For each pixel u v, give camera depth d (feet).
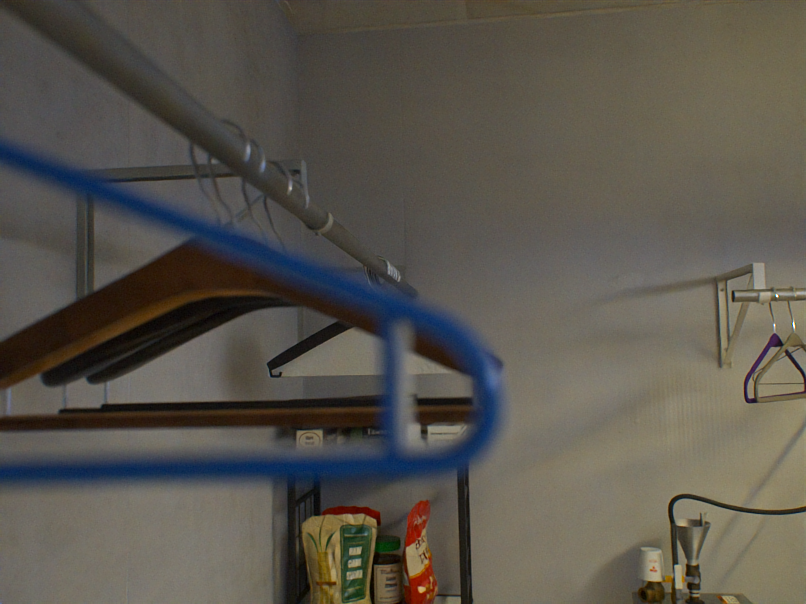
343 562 5.941
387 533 6.810
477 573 6.702
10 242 2.815
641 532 6.575
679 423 6.601
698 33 6.805
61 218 3.150
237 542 5.125
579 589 6.600
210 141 1.920
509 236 6.868
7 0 1.158
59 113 3.164
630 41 6.866
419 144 7.014
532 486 6.700
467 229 6.913
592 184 6.818
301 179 3.168
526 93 6.937
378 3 6.639
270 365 4.777
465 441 0.774
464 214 6.925
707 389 6.594
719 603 6.055
